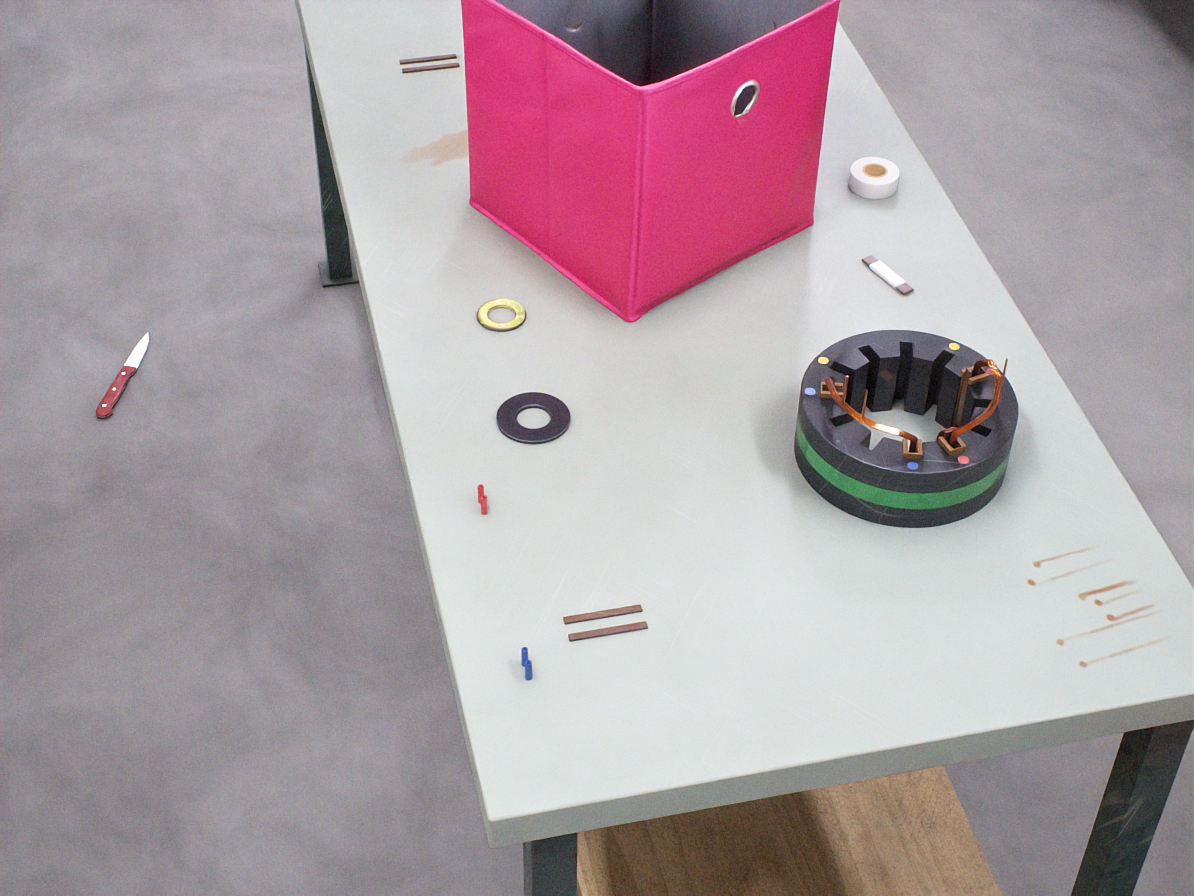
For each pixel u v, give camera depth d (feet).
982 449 5.587
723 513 5.702
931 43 13.154
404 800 8.427
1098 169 12.067
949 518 5.665
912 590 5.482
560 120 6.131
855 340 5.945
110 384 10.439
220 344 10.701
